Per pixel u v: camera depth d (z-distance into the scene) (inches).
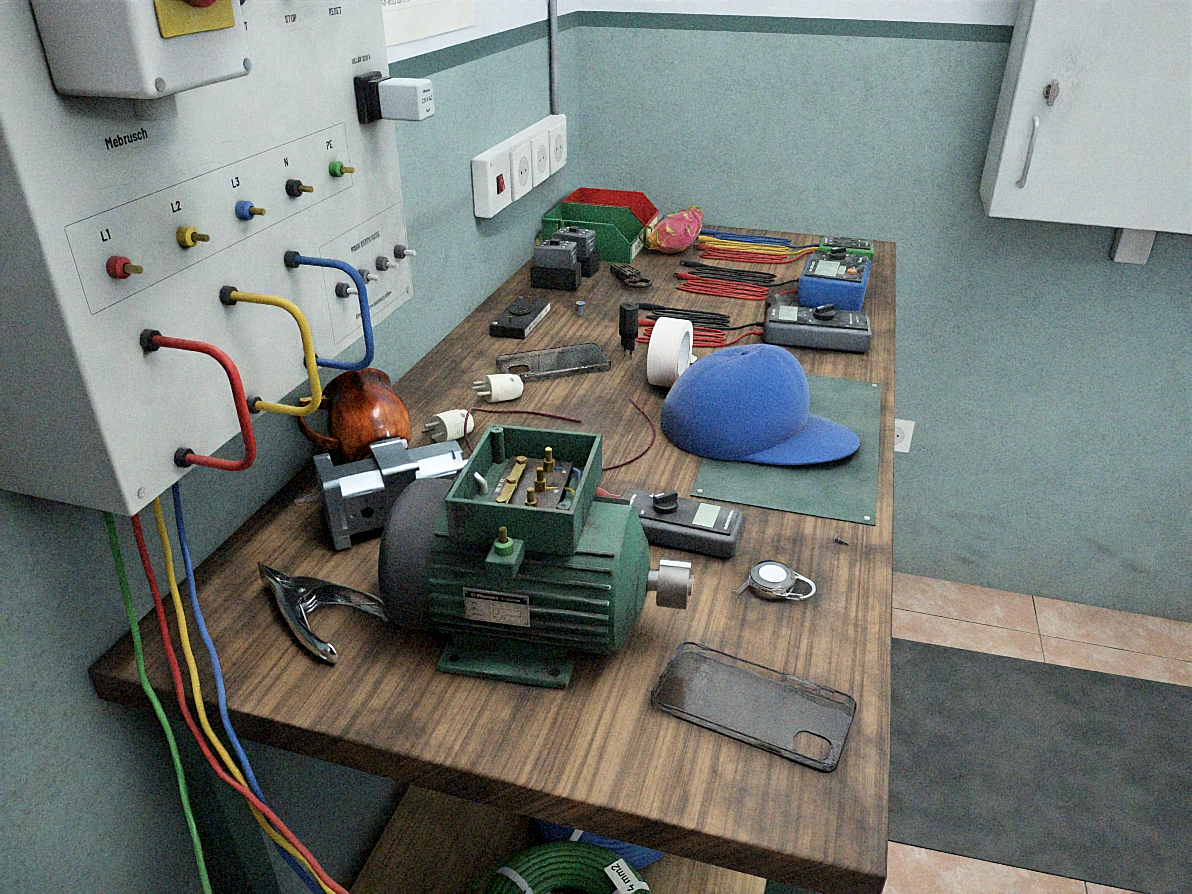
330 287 33.30
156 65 19.81
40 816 29.84
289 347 31.36
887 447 43.95
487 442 30.78
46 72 20.35
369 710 29.33
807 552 36.68
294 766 45.70
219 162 26.46
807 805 26.18
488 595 28.61
